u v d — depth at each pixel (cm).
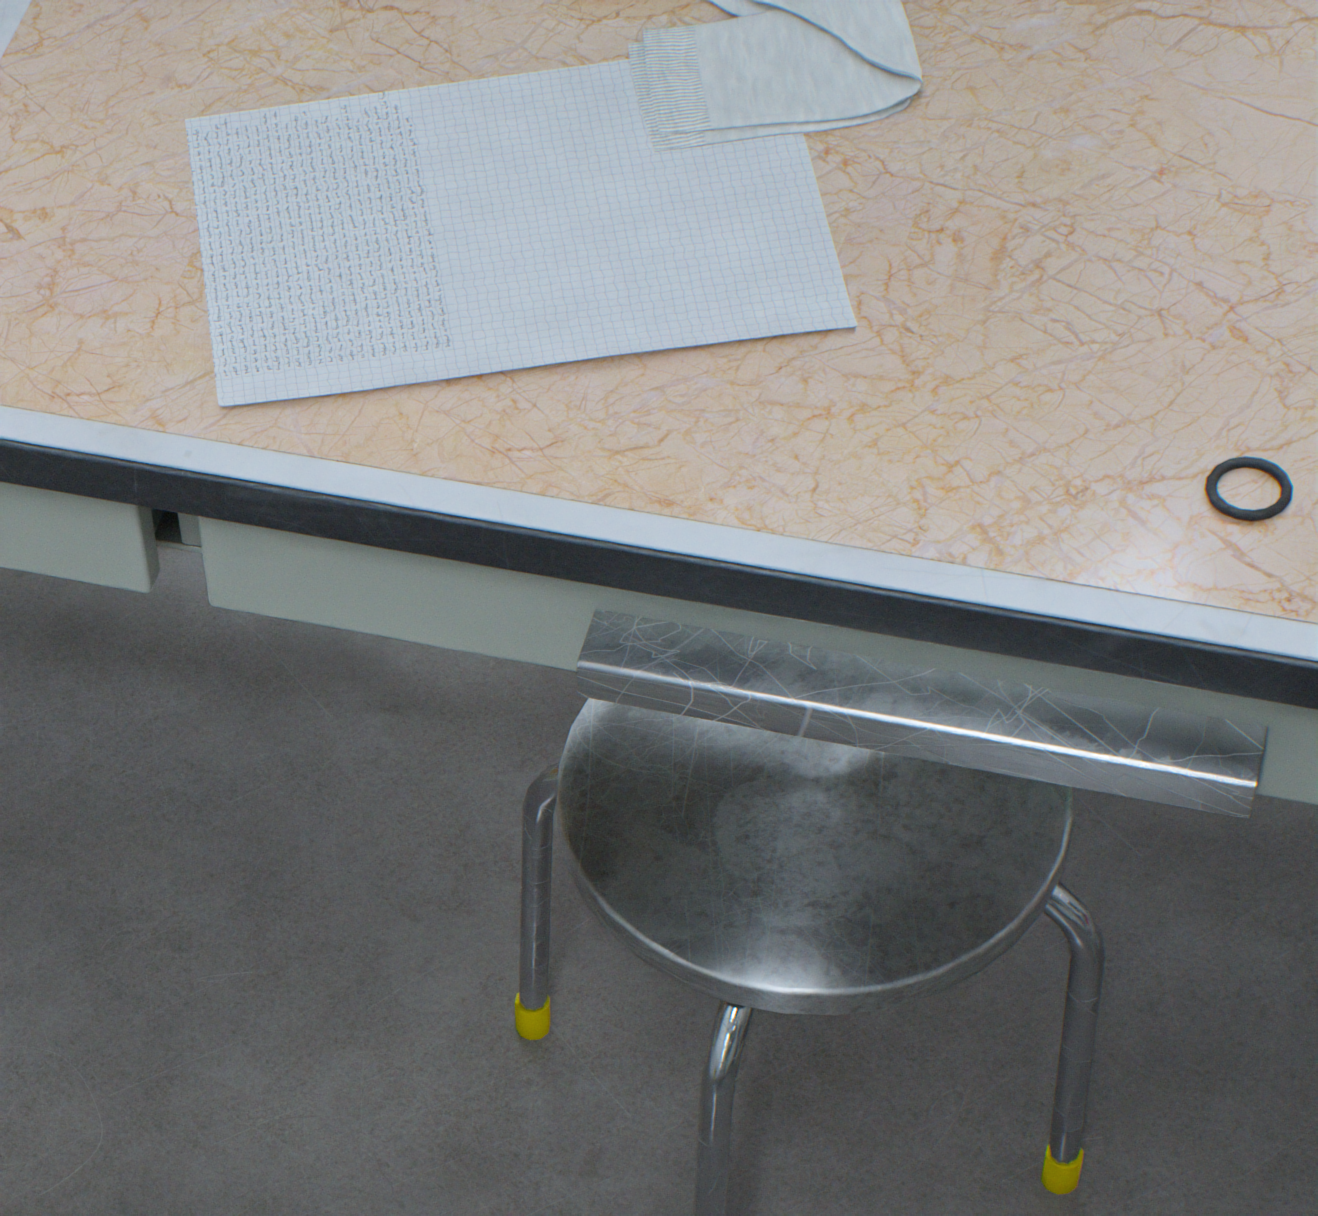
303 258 166.8
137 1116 228.6
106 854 242.1
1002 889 191.0
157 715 249.1
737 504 154.0
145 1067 230.9
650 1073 225.7
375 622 165.4
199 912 238.1
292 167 170.8
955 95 168.1
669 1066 225.8
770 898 192.5
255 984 233.8
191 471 159.7
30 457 162.4
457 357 161.5
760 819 195.8
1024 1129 219.7
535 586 159.4
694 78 170.5
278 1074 229.2
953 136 166.4
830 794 196.3
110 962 236.4
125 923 238.3
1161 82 166.8
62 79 177.0
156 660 252.2
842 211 164.3
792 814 195.8
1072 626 148.0
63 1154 227.6
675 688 156.5
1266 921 226.9
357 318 163.9
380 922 235.7
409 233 166.9
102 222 170.2
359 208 168.4
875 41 169.5
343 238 167.3
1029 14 170.9
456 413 159.5
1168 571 148.7
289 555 163.6
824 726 155.1
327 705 247.7
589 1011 229.2
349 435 159.5
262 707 248.3
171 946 236.6
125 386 163.2
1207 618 147.0
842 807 195.6
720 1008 193.3
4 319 166.9
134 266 168.0
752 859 194.2
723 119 168.4
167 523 172.7
